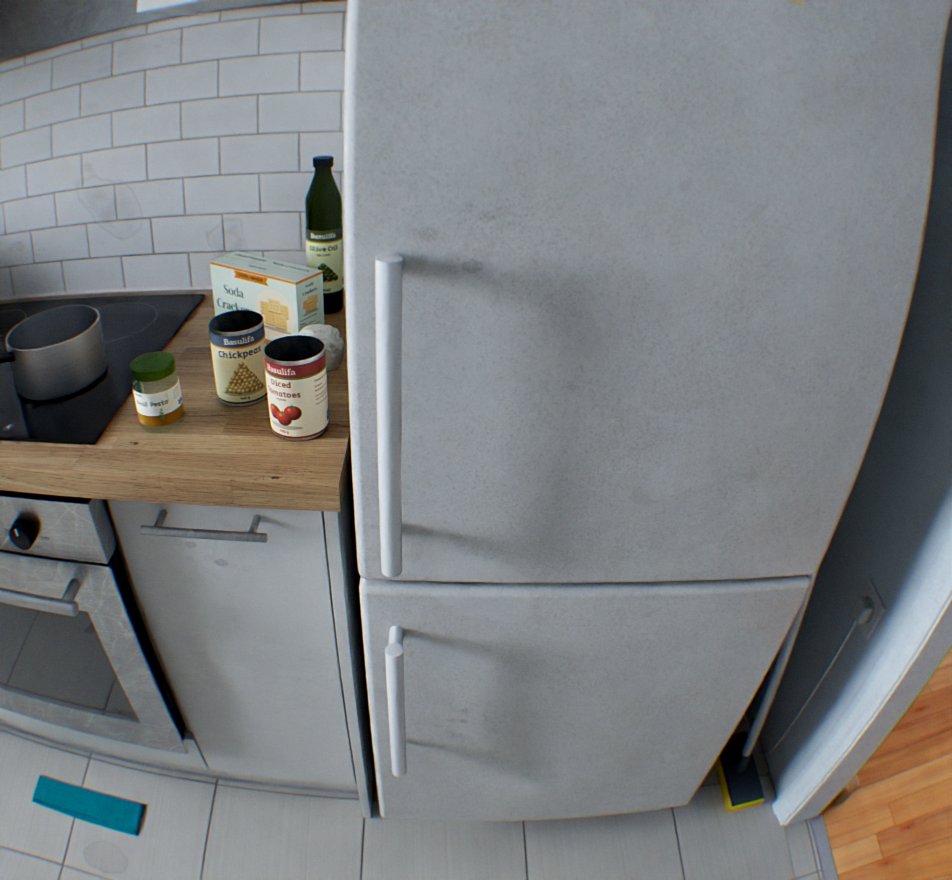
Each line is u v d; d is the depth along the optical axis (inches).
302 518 34.06
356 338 25.72
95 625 36.20
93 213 46.80
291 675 40.69
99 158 44.48
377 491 29.45
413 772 41.69
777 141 21.77
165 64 41.16
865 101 20.52
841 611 47.75
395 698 33.39
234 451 32.78
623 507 30.27
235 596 36.95
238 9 39.49
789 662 55.35
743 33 19.60
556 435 28.19
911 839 44.20
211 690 41.73
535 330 25.73
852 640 45.42
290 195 47.34
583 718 38.79
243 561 35.55
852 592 46.46
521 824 51.63
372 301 24.95
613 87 20.97
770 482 29.84
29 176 44.37
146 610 37.68
